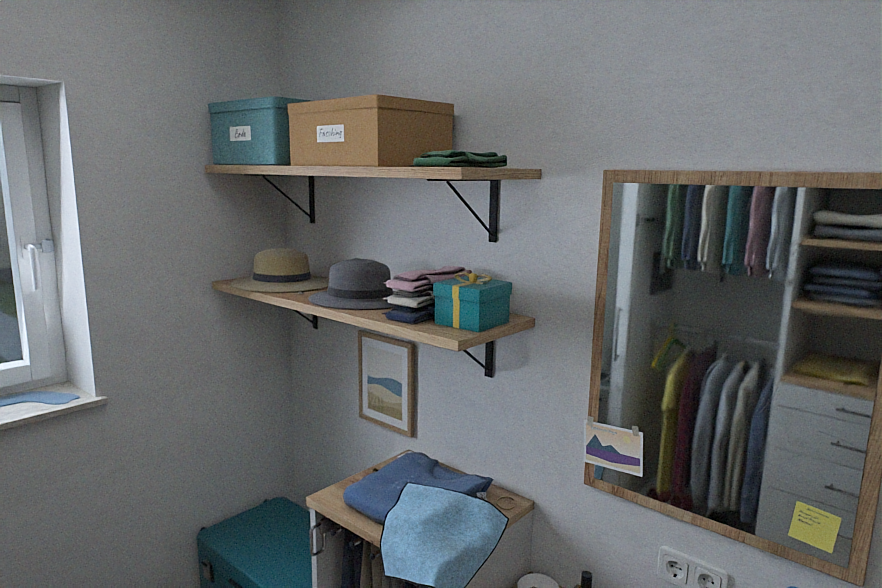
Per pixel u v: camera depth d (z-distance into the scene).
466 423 1.791
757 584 1.311
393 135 1.483
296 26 2.040
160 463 2.000
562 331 1.538
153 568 2.032
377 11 1.795
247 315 2.166
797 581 1.258
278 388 2.308
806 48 1.120
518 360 1.638
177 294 1.964
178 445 2.038
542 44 1.464
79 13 1.652
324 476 2.292
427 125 1.560
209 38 1.927
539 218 1.536
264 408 2.273
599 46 1.374
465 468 1.818
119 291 1.829
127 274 1.840
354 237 1.997
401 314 1.509
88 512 1.850
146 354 1.916
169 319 1.956
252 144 1.777
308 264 1.974
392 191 1.856
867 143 1.081
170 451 2.020
